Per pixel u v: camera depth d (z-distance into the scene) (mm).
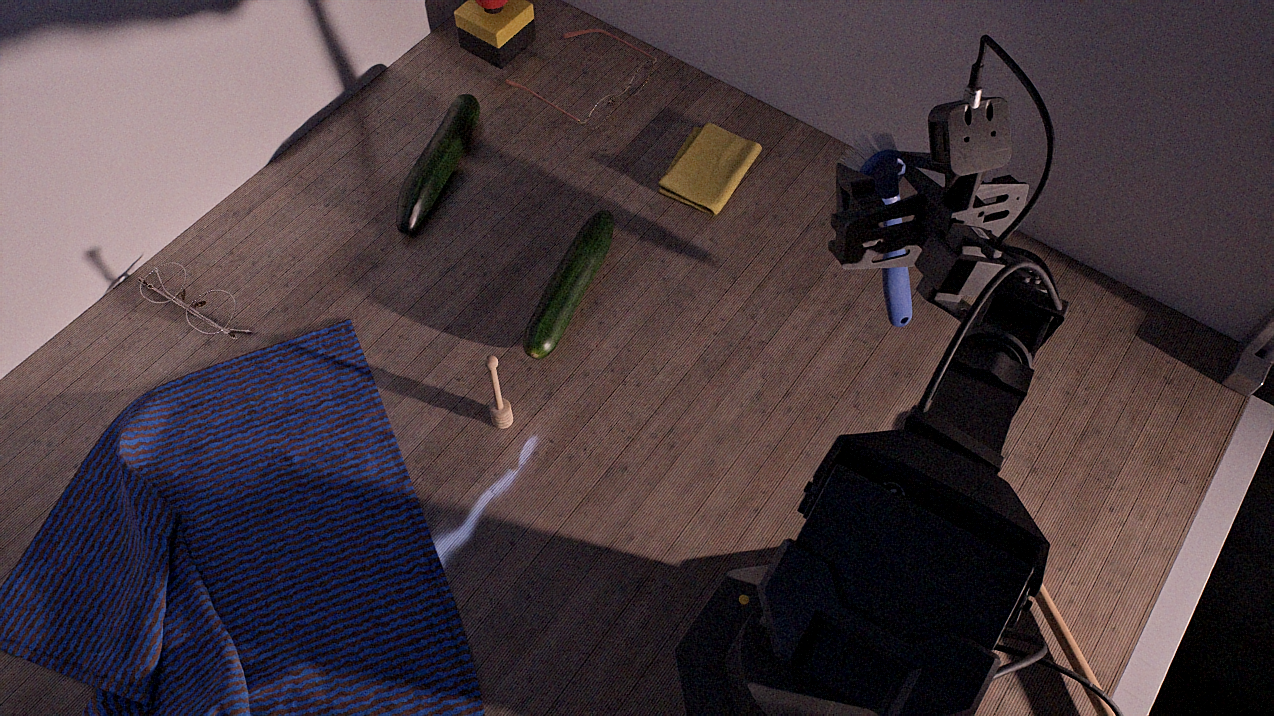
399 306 1004
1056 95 914
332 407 940
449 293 1013
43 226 907
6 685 806
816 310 1004
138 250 1014
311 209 1070
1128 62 849
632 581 854
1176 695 1661
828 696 725
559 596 847
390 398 948
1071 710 800
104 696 791
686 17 1136
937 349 980
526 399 948
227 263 1031
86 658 815
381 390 952
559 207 1073
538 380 959
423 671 811
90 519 880
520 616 838
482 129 1133
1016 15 882
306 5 1029
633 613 840
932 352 978
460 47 1204
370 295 1011
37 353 973
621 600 846
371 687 805
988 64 935
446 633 828
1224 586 1465
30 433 926
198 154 1014
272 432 926
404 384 956
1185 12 790
